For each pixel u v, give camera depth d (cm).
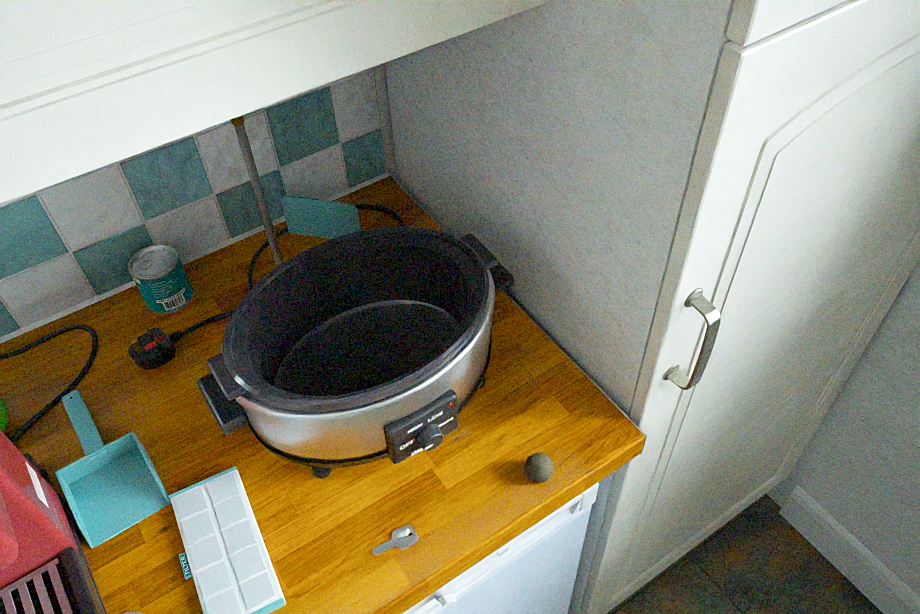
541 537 97.8
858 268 102.2
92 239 101.4
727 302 83.1
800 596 165.3
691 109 61.3
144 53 51.3
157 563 81.0
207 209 108.8
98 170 96.0
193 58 52.7
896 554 153.1
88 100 50.5
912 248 111.0
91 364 99.4
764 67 57.6
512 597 107.0
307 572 79.8
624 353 87.2
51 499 79.6
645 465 103.1
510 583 102.5
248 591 77.5
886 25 64.3
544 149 82.6
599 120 72.2
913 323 125.7
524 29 76.0
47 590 77.2
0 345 102.4
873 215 92.4
